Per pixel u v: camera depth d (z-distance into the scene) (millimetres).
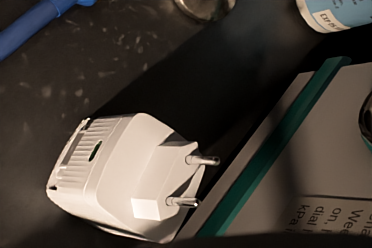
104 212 229
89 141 252
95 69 282
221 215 273
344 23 355
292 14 369
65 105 271
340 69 319
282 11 363
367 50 415
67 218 269
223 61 332
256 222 255
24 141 258
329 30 371
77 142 263
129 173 234
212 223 272
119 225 237
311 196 246
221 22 332
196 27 321
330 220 226
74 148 262
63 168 260
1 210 251
